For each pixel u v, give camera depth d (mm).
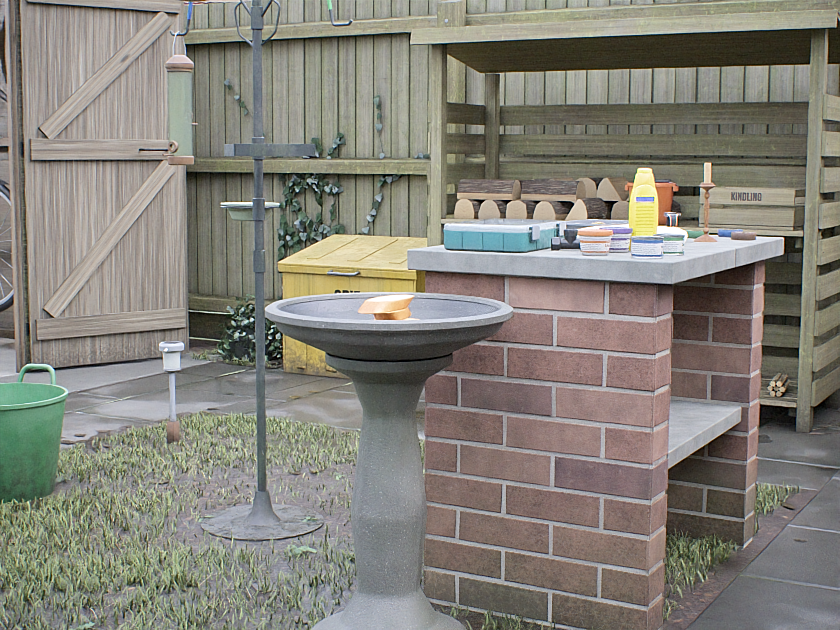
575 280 2598
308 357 5807
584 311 2595
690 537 3247
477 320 2299
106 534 3300
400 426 2453
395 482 2451
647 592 2591
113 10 5845
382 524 2449
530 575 2721
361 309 2406
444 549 2822
